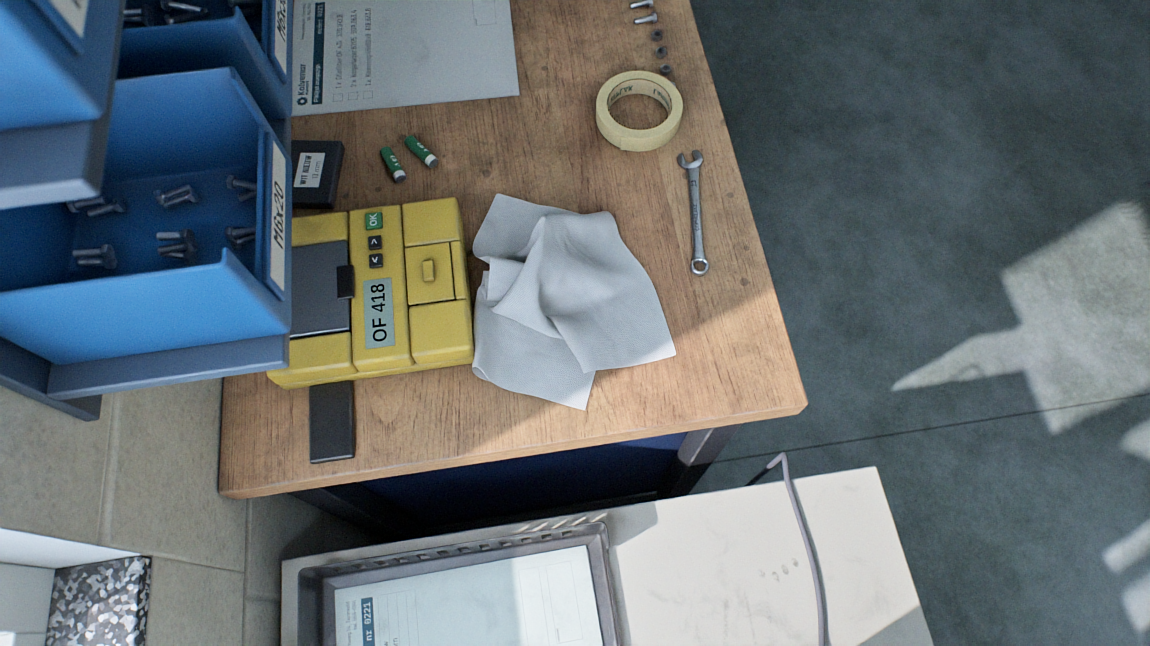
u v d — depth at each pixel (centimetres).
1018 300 179.4
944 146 198.4
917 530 157.1
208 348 48.7
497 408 75.0
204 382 72.8
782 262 184.0
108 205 51.9
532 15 97.2
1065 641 148.0
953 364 172.6
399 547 84.9
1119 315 177.6
